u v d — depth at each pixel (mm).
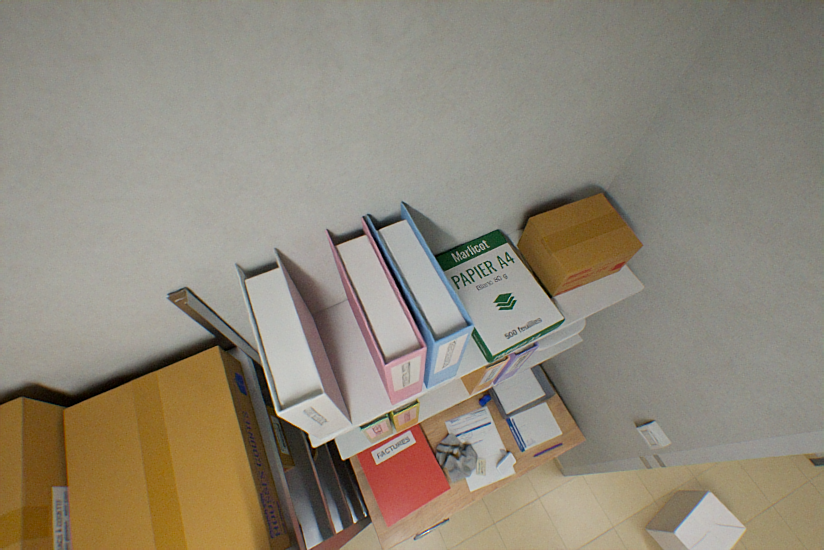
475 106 658
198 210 586
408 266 722
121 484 699
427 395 1319
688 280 1025
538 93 699
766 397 948
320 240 772
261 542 657
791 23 652
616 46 687
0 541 592
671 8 669
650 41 714
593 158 978
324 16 443
